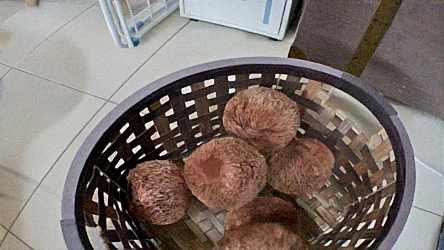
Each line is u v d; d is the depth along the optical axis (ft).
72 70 2.248
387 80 1.823
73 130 1.905
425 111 1.870
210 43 2.429
